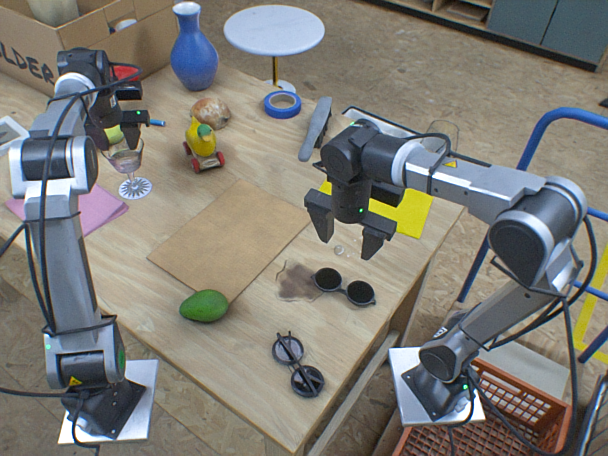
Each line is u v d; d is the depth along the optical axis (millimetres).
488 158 2623
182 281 962
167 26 1438
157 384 1496
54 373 670
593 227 2302
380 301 946
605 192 2465
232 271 981
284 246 1027
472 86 3093
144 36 1382
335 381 836
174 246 1020
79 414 718
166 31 1443
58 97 701
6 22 1256
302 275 983
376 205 1118
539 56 3366
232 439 1393
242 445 1382
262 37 2207
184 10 1302
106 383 698
